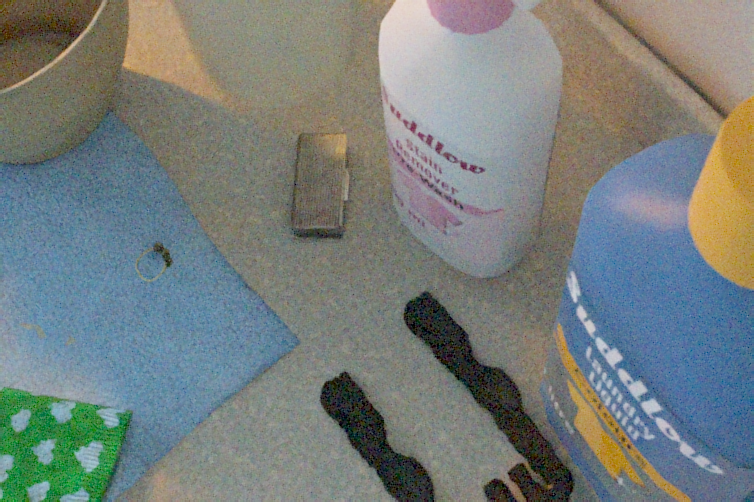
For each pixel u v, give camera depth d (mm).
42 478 517
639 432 398
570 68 609
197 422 535
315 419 533
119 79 635
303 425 532
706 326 319
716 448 350
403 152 499
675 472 392
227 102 623
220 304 563
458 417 529
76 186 602
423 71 428
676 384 343
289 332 554
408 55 430
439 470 518
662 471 402
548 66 424
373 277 567
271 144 608
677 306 325
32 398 538
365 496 515
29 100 515
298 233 574
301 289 566
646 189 340
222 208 591
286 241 579
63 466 520
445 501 511
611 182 350
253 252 578
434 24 419
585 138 598
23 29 641
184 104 624
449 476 517
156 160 605
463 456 521
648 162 349
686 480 391
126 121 621
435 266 567
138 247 582
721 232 289
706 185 290
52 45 626
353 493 516
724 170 276
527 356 542
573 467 515
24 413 534
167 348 554
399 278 566
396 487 506
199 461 527
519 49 419
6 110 513
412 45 428
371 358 546
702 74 551
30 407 535
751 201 271
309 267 572
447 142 452
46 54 623
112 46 544
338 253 574
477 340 547
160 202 594
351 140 606
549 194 583
